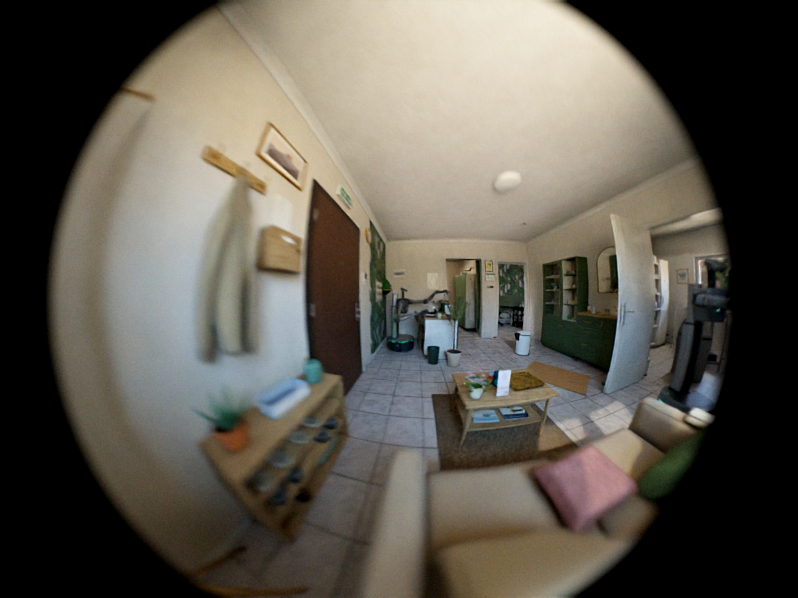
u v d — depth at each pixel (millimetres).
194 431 248
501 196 1722
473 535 165
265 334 679
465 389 993
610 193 805
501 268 5914
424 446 889
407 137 1024
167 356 232
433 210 2380
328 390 757
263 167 548
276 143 564
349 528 345
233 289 402
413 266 3941
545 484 213
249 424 410
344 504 469
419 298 3943
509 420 824
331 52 303
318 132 877
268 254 603
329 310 1324
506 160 1087
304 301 1010
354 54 336
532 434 747
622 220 623
